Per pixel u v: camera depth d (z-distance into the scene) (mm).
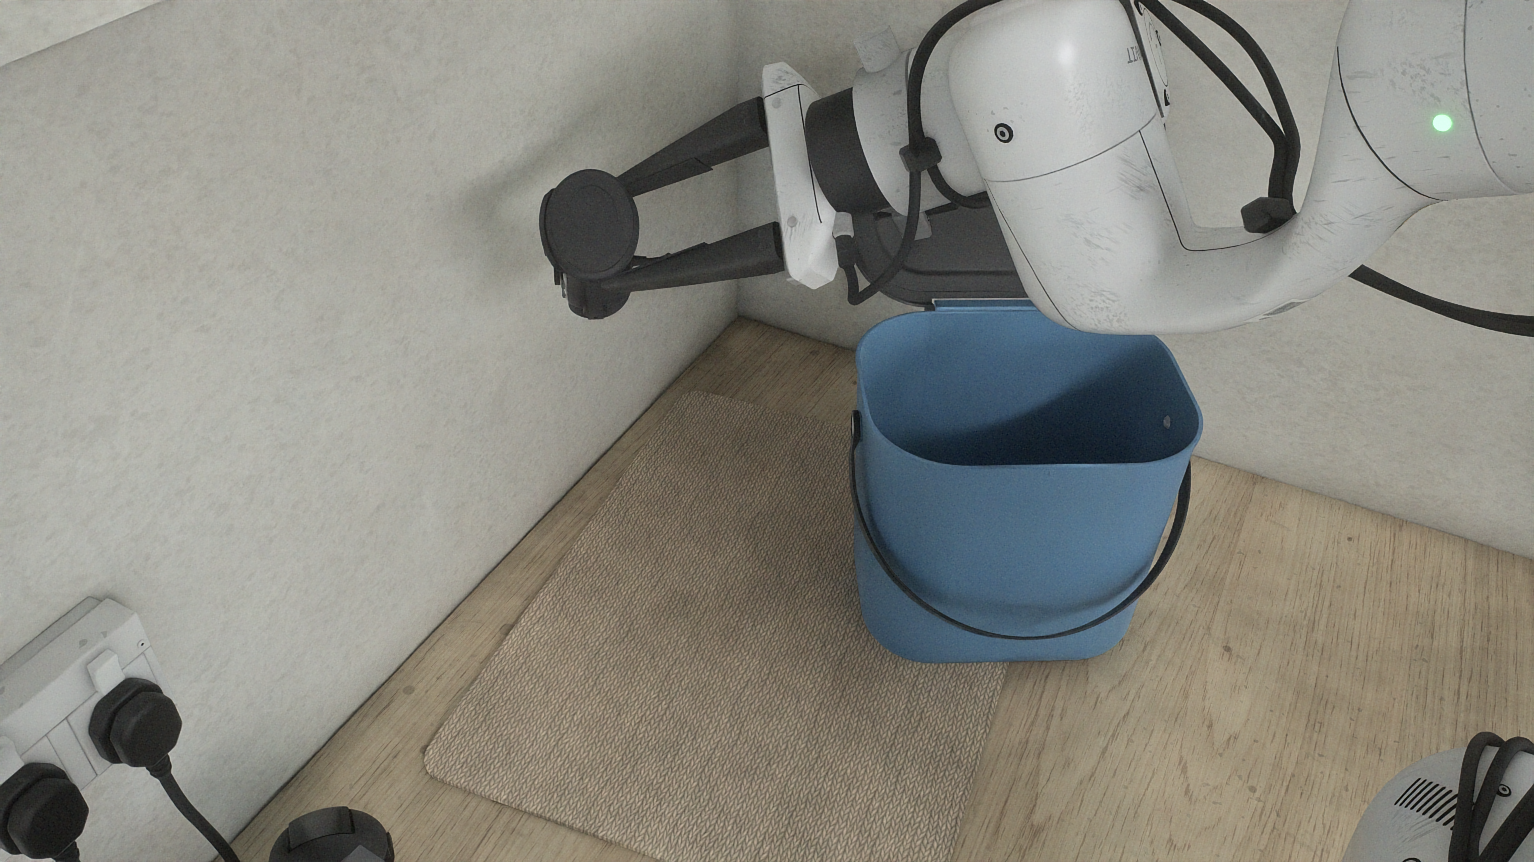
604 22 879
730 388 1150
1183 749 845
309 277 693
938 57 566
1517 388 927
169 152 584
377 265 741
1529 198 850
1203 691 884
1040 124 472
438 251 789
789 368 1176
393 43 696
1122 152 477
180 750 712
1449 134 360
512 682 873
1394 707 876
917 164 564
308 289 695
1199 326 471
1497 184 369
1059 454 962
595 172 667
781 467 1059
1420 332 938
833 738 842
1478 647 921
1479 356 927
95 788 662
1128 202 484
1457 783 451
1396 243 909
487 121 794
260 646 749
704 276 647
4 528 564
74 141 538
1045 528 791
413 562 868
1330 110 386
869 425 783
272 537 729
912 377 914
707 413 1114
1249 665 903
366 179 710
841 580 957
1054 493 771
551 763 821
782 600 939
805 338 1215
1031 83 465
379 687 876
